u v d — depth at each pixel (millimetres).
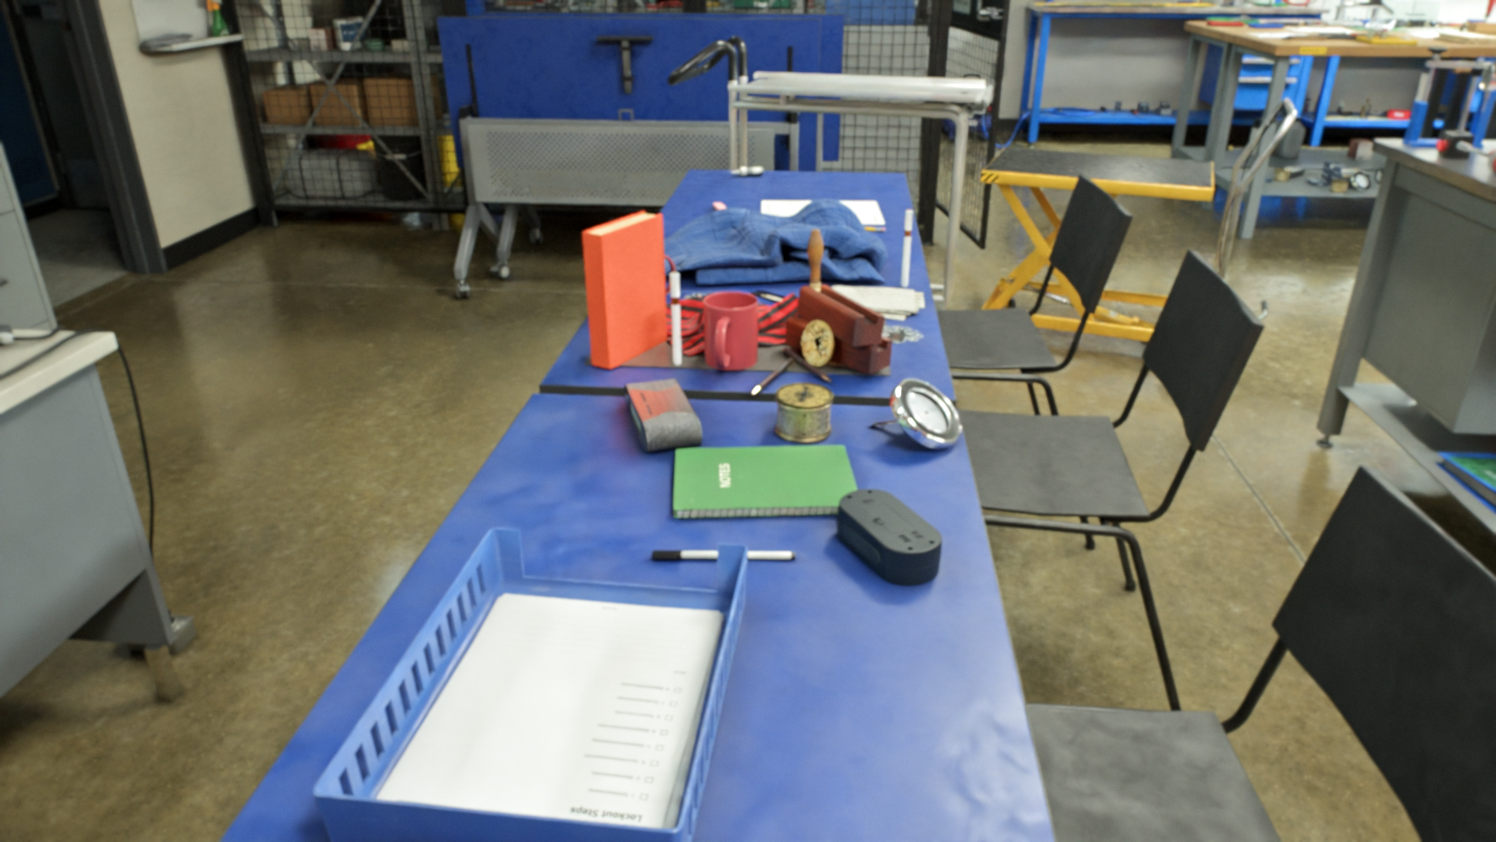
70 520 1656
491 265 4580
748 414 1378
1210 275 1804
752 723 836
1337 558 1135
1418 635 1008
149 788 1762
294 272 4487
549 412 1385
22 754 1836
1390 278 2671
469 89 4139
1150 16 6716
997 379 2316
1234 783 1172
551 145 3971
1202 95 7272
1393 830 1676
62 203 5545
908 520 1050
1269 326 3849
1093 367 3484
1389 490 1080
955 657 912
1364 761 1816
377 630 949
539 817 664
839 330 1477
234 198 4996
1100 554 2427
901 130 4713
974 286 4295
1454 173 2285
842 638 937
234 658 2080
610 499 1170
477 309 4036
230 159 4951
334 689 874
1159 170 3374
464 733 814
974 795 765
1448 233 2424
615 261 1469
